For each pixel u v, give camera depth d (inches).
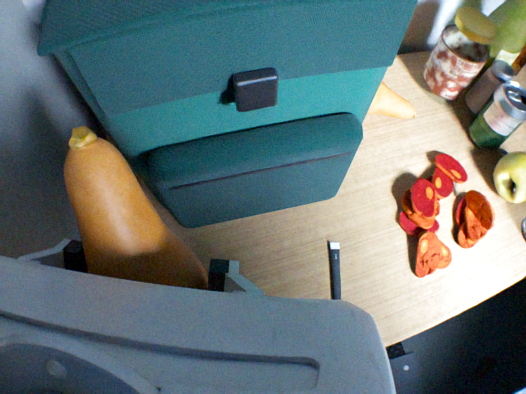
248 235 19.20
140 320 4.49
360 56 9.92
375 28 8.91
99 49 7.46
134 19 7.21
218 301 5.24
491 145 20.32
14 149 10.89
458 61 18.75
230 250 18.88
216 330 4.58
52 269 5.19
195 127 12.21
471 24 17.09
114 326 4.26
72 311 4.33
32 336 3.03
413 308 17.75
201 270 7.51
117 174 6.04
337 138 12.80
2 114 10.30
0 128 10.05
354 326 4.99
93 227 6.00
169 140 12.55
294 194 16.26
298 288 18.18
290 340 4.57
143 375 3.66
